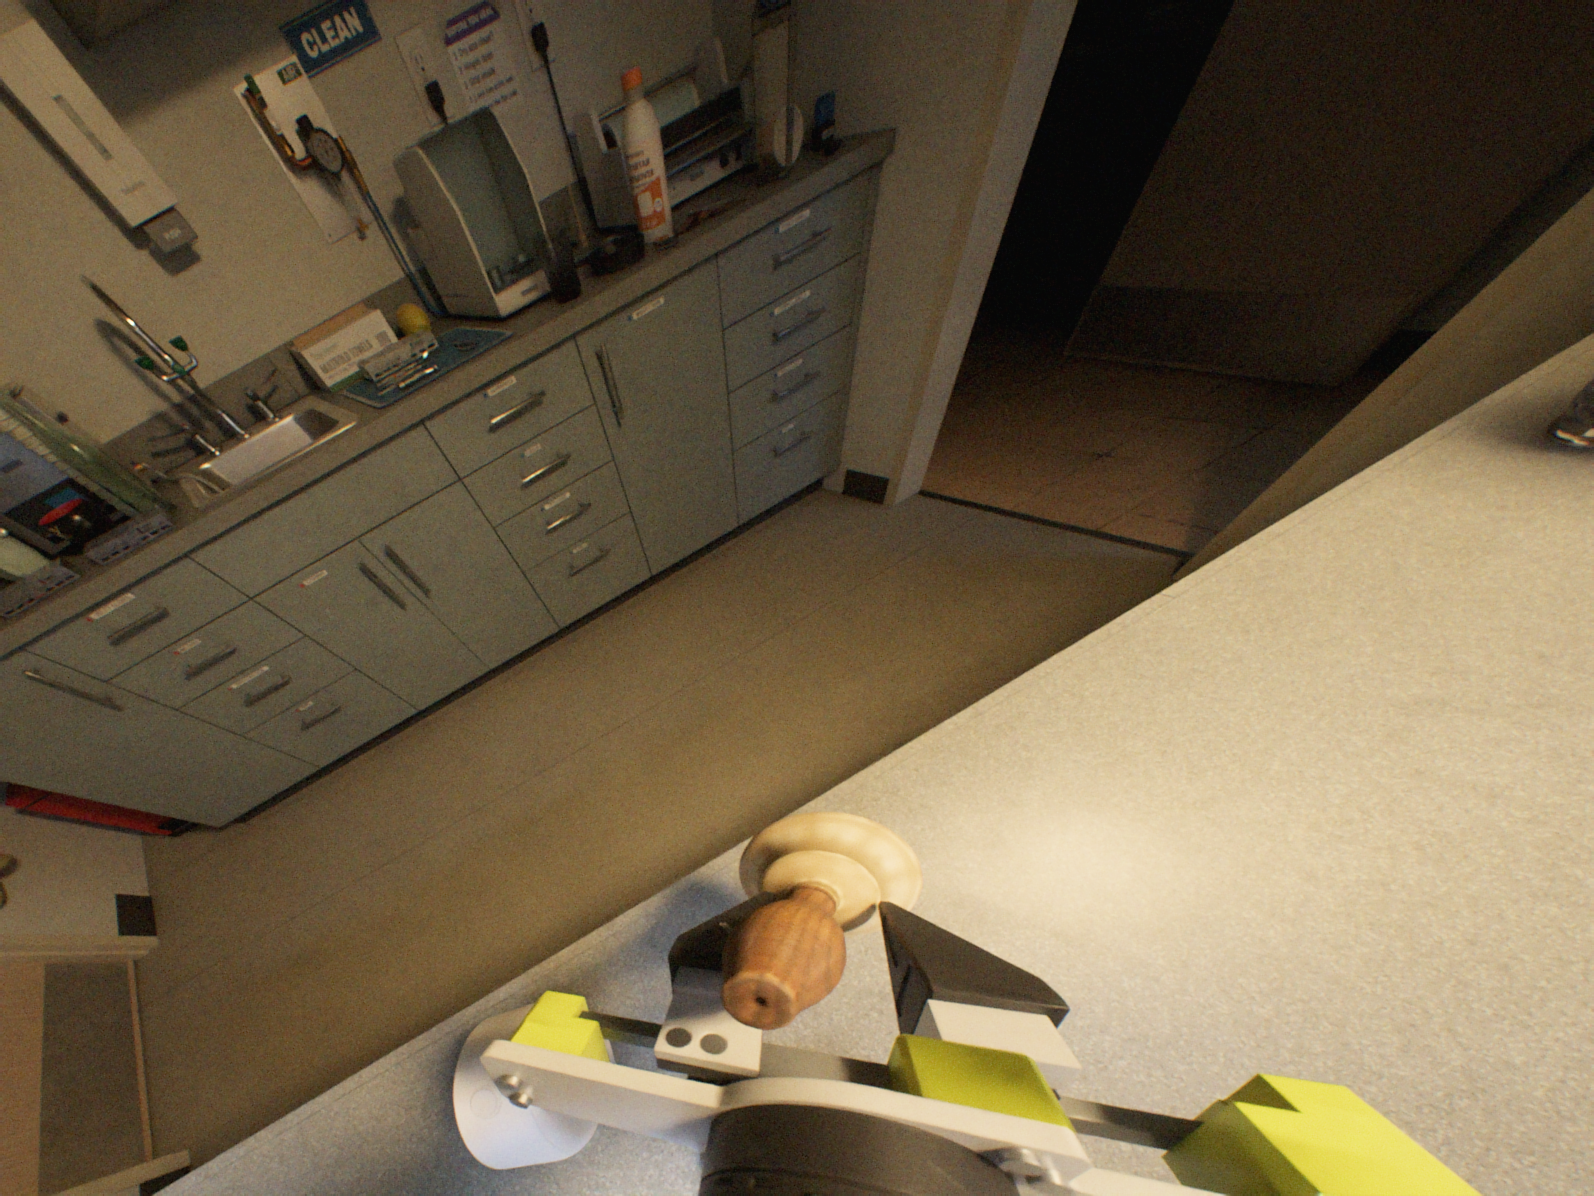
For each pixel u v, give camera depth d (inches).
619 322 42.34
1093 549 55.21
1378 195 47.16
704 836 50.64
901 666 54.42
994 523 61.18
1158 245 59.46
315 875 62.84
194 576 42.15
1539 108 39.74
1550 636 10.05
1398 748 9.81
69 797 61.02
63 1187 42.80
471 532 50.89
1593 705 9.31
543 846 55.48
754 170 45.35
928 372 52.14
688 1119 3.68
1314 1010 8.30
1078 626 50.94
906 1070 3.20
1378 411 34.15
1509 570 10.88
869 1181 2.54
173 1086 53.04
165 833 72.98
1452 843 8.88
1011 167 39.23
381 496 44.19
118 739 50.33
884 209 44.58
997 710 12.52
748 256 43.06
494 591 57.99
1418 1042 7.80
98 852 69.10
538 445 47.20
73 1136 45.88
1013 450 66.83
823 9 38.08
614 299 40.14
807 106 42.97
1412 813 9.24
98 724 48.17
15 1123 43.77
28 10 29.91
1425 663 10.43
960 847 11.13
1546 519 11.21
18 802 58.36
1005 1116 2.81
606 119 44.71
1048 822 10.89
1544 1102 7.18
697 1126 3.71
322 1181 11.29
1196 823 10.11
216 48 33.59
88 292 38.82
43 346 39.82
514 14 38.10
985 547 59.65
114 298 39.63
